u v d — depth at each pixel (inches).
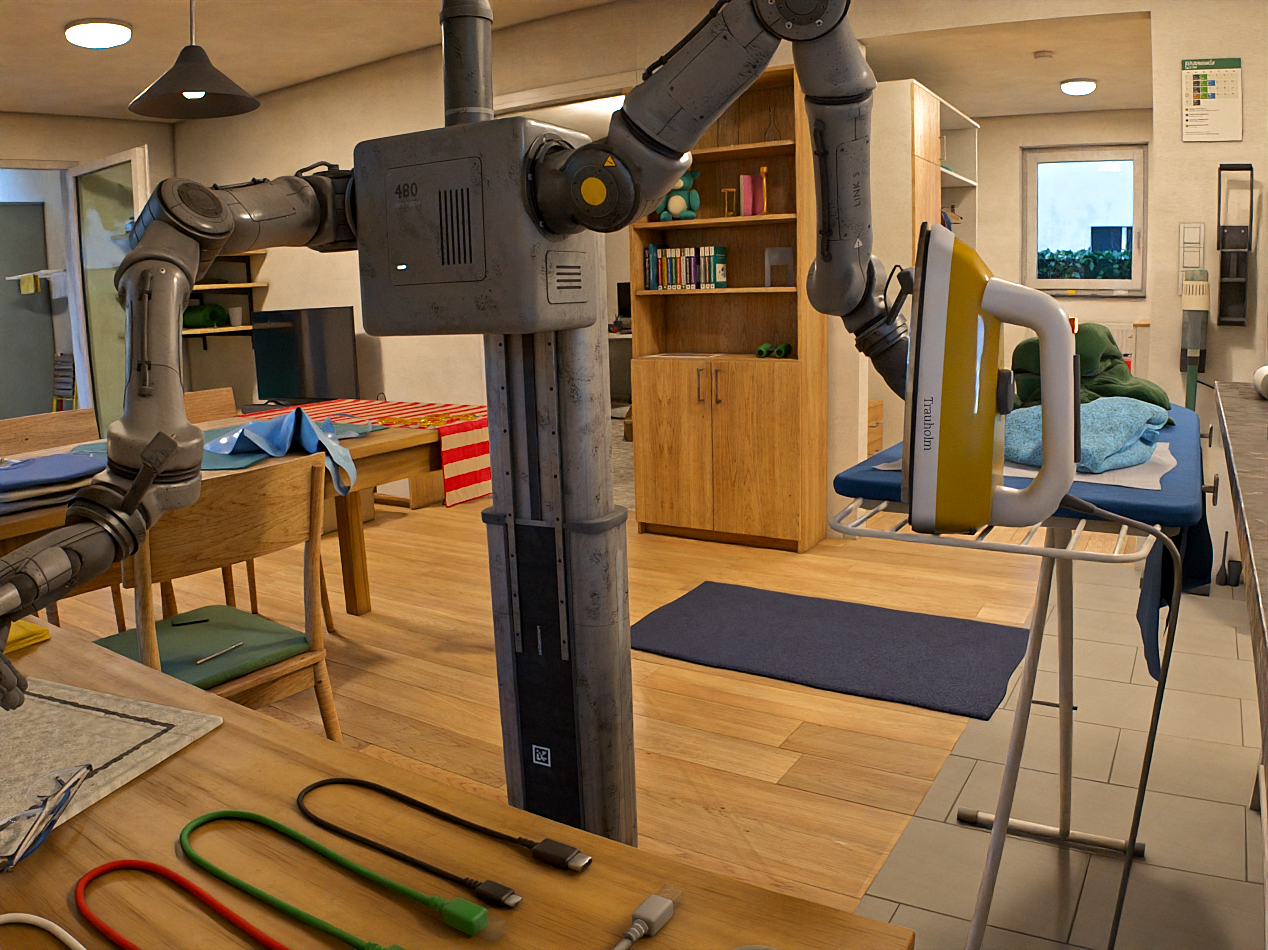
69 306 232.49
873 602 127.45
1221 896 59.65
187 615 73.86
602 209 39.00
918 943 58.72
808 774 82.27
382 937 18.08
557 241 42.24
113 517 26.16
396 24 170.40
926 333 32.40
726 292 150.95
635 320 160.61
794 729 91.16
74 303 230.64
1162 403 50.26
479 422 99.07
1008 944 57.72
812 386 150.36
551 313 42.30
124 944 17.03
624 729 54.42
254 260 230.90
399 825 22.38
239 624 71.72
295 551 161.65
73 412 103.83
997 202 285.28
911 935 17.76
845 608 124.31
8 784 23.16
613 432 289.32
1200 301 116.02
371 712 97.03
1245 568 24.57
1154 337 128.59
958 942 58.45
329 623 120.81
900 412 203.81
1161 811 71.66
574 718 53.28
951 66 215.53
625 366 370.00
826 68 34.86
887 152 194.32
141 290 31.43
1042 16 127.68
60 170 225.14
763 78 143.53
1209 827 68.47
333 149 208.77
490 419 52.15
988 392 31.92
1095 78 221.38
